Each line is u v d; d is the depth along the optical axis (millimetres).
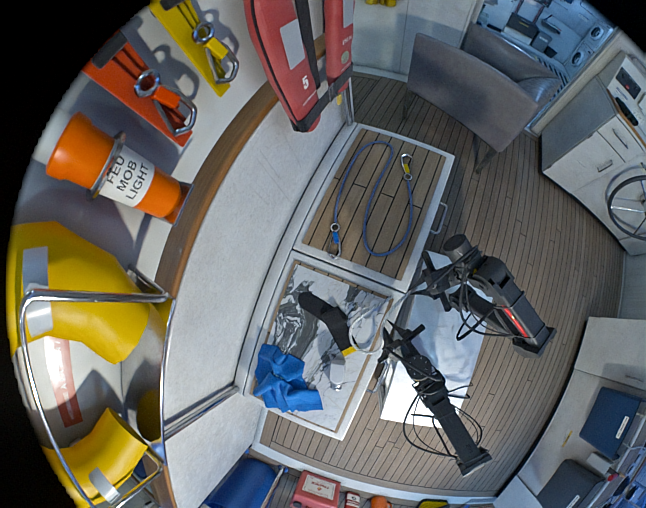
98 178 77
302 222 749
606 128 499
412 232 741
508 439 1200
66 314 62
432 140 1278
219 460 704
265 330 733
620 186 675
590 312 1236
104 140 62
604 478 414
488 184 1267
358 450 1201
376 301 709
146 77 65
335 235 728
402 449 1202
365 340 726
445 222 1255
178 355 396
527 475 1010
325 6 181
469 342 813
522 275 1244
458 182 1266
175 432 354
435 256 825
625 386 631
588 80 469
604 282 1246
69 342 90
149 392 197
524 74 683
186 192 206
